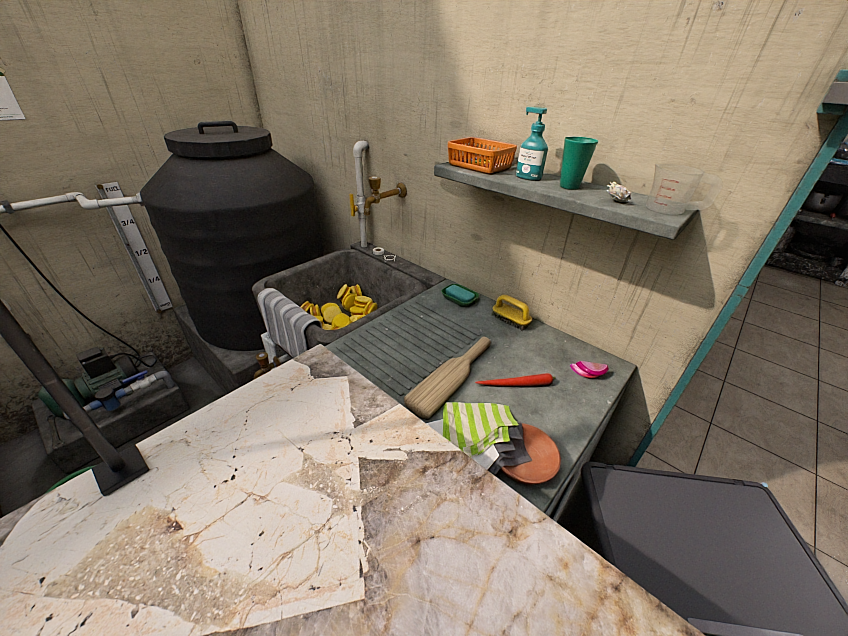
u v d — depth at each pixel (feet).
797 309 8.873
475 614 1.457
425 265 4.824
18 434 5.374
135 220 5.358
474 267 4.263
